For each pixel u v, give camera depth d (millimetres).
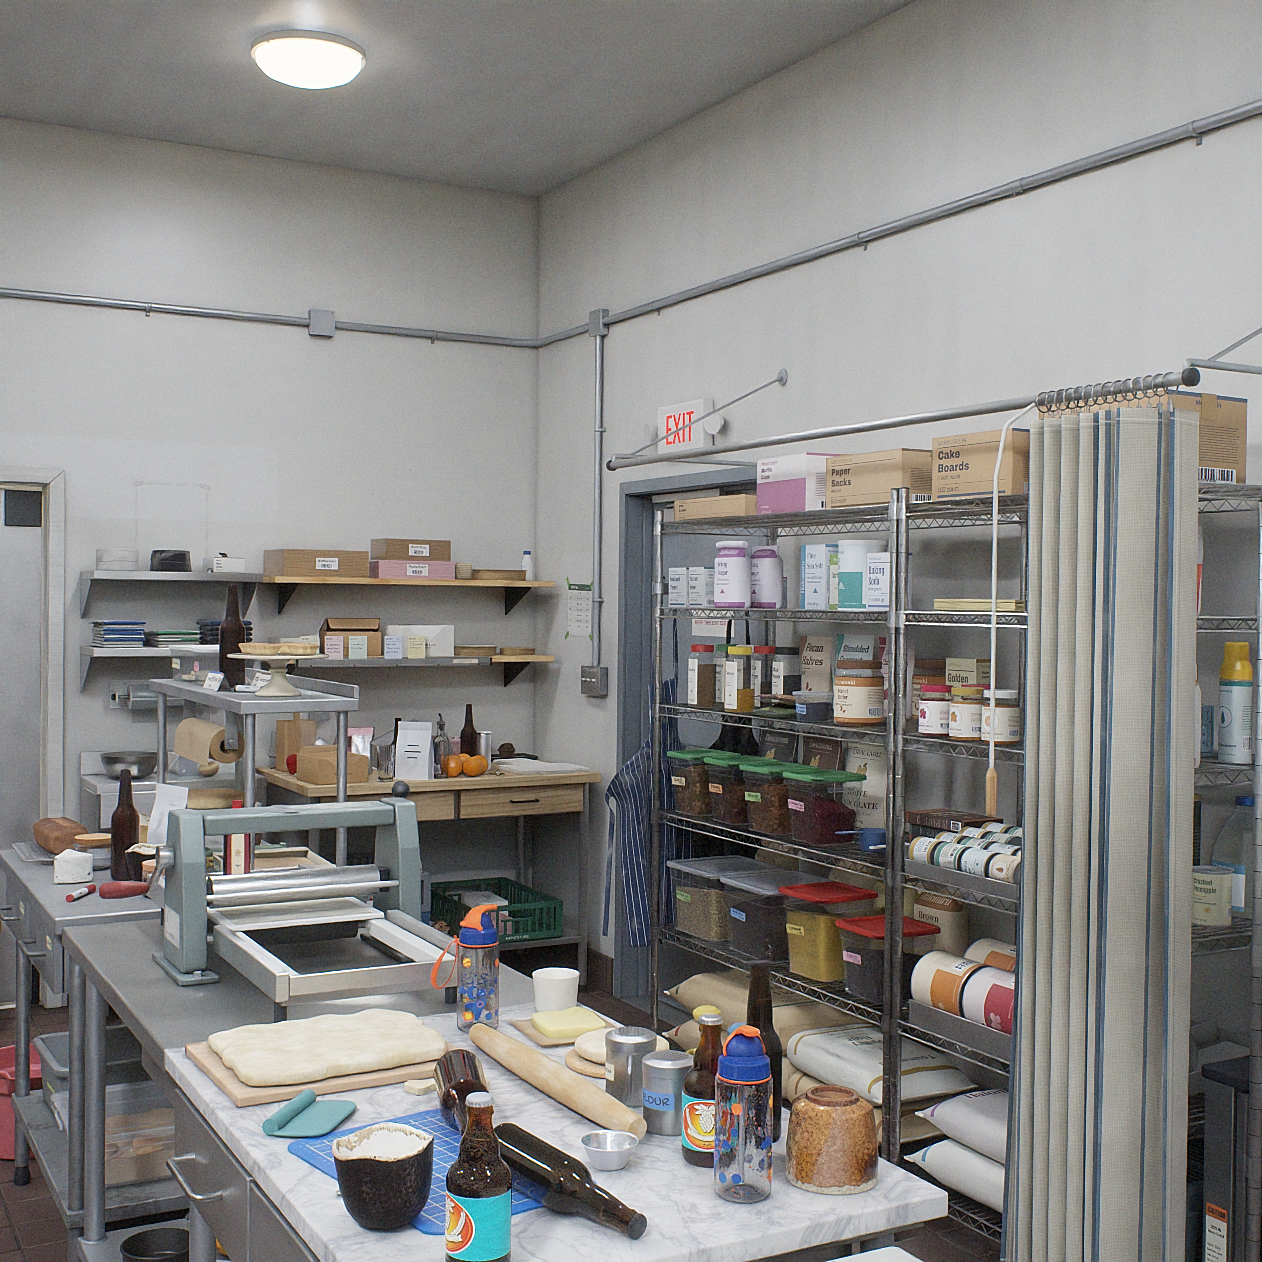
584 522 6540
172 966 2872
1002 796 4299
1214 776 3664
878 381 4789
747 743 5205
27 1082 4203
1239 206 3605
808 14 4754
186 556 5991
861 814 4540
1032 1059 3182
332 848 6542
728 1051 1813
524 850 6870
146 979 2821
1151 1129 3011
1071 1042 3065
